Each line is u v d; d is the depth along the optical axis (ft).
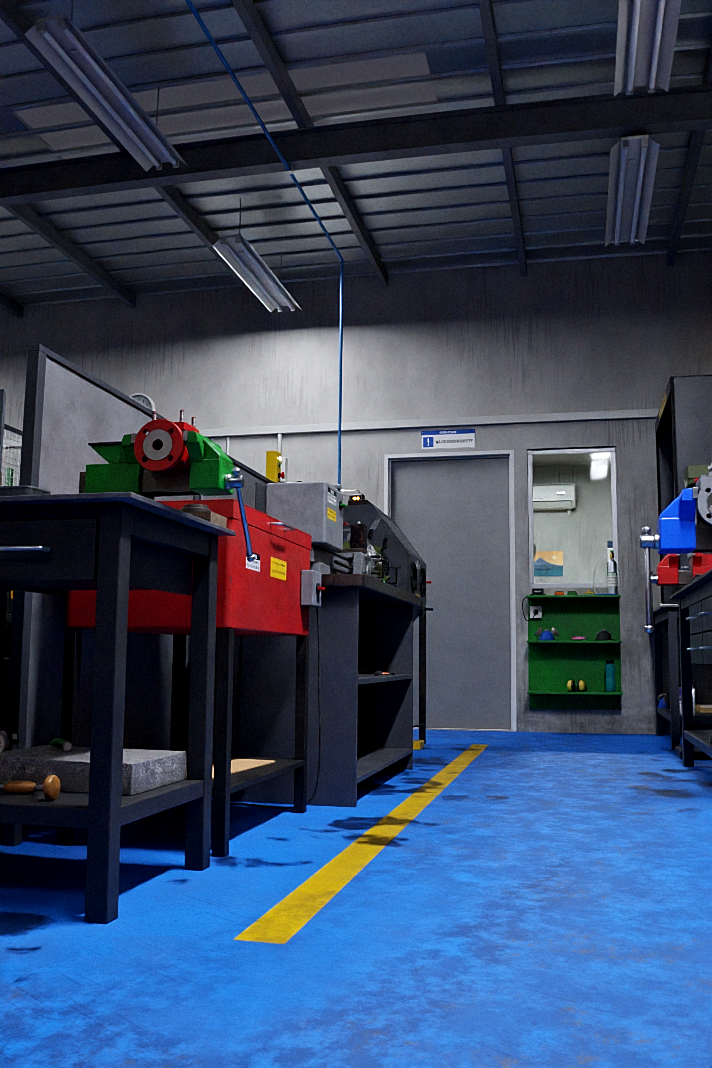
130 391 25.772
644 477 22.390
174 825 9.462
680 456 18.569
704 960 5.252
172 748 10.767
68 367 9.356
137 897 6.588
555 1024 4.329
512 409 23.322
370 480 23.905
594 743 19.218
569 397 23.042
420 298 24.237
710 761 15.777
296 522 11.450
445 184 19.903
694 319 22.600
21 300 26.622
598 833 9.221
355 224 20.946
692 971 5.065
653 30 12.911
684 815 10.275
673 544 10.545
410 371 24.042
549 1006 4.562
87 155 18.956
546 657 22.324
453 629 23.202
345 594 11.129
